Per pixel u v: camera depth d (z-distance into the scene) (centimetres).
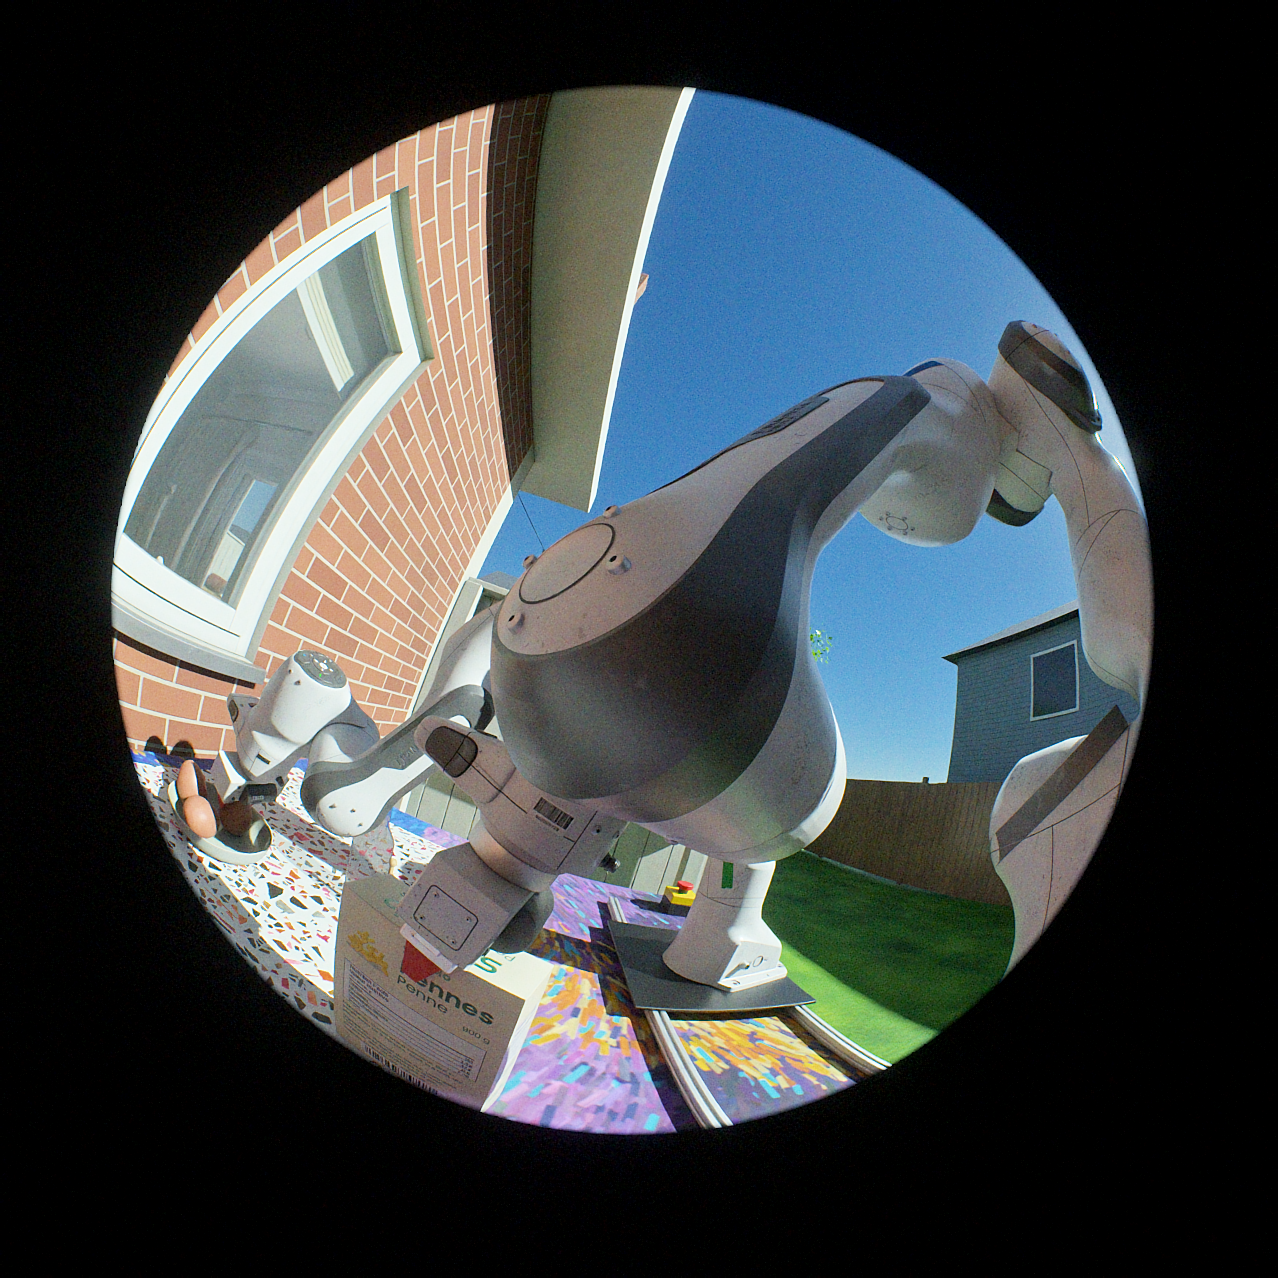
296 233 23.7
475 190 57.4
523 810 17.6
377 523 100.6
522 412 182.0
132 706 21.8
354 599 100.4
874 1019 97.5
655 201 86.1
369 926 15.7
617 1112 12.9
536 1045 22.6
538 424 204.1
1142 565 8.3
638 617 8.1
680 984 40.3
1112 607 11.2
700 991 38.7
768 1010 36.0
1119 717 9.1
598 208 86.1
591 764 8.2
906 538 22.0
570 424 198.3
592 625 8.3
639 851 181.2
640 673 7.8
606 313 129.8
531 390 180.0
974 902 286.8
